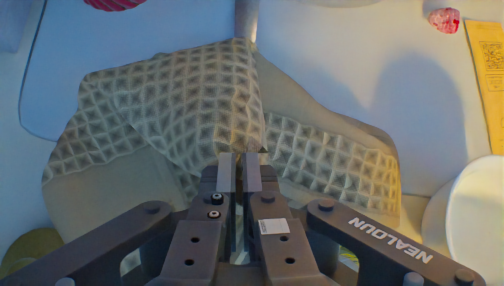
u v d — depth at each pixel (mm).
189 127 202
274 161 239
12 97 250
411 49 291
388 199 244
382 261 109
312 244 129
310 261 98
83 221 211
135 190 231
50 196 211
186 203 228
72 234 205
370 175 236
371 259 112
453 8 287
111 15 271
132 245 116
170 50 269
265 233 108
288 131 241
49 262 103
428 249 109
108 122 240
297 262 97
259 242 109
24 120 247
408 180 266
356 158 235
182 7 278
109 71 231
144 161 238
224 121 198
